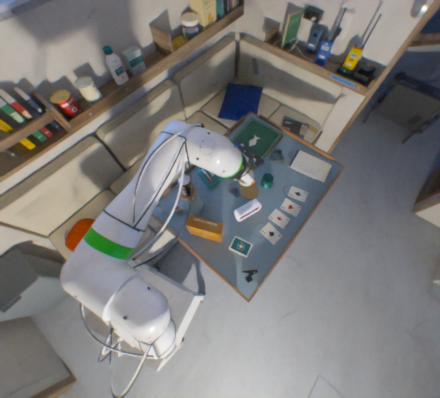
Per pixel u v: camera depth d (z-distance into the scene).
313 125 1.643
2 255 1.273
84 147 1.188
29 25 0.819
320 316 1.482
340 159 2.038
